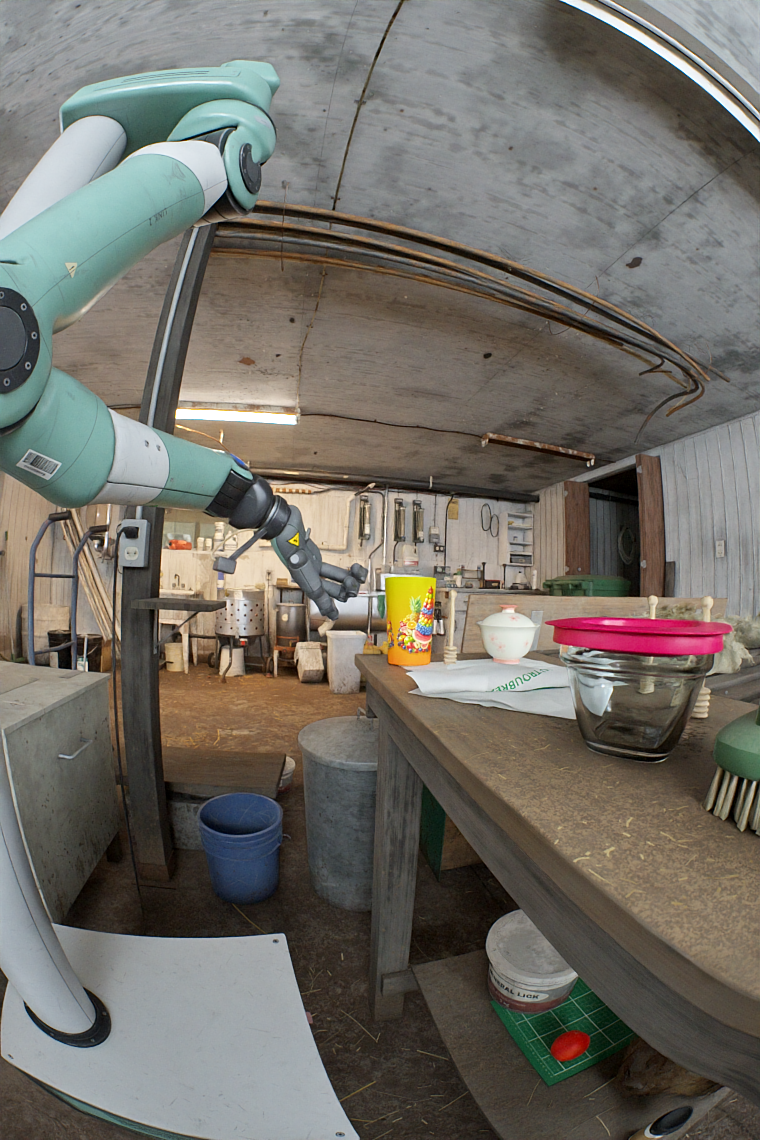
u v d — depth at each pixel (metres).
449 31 0.434
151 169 0.223
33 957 0.214
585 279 1.401
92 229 0.183
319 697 3.362
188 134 0.301
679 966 0.068
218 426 3.305
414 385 2.572
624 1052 0.238
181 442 0.371
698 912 0.085
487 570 5.255
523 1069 0.298
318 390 2.680
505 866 0.216
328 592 0.641
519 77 0.565
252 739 2.291
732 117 0.307
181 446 0.364
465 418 3.056
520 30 0.374
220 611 3.866
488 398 2.679
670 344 1.529
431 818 1.210
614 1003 0.100
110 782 1.018
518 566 5.364
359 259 1.443
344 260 1.415
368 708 0.660
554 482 4.660
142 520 0.971
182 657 3.913
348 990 0.662
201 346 2.062
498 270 1.446
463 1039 0.393
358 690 3.561
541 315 1.605
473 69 0.569
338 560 4.830
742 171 0.534
